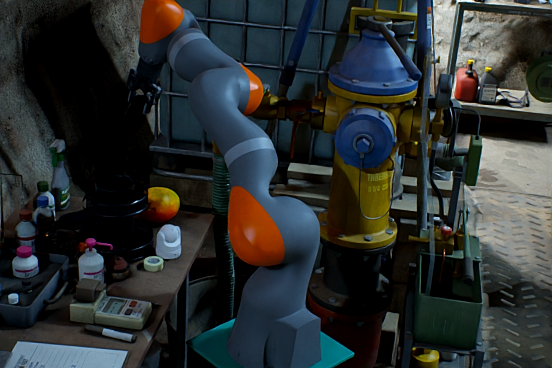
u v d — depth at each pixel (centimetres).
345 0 378.5
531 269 420.8
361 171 283.3
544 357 356.6
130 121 493.2
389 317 348.7
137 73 277.5
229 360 236.9
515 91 601.7
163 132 419.4
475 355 269.0
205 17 389.5
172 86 407.5
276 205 222.9
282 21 384.3
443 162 412.5
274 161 232.3
